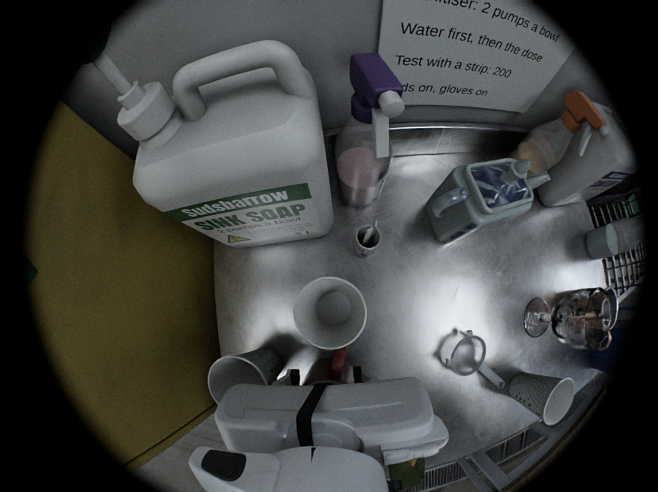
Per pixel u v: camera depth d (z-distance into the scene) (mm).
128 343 204
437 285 337
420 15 150
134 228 253
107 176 201
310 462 87
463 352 307
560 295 315
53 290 112
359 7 147
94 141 171
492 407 275
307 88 151
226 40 160
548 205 350
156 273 291
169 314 303
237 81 160
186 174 149
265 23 153
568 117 198
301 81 141
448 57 201
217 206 197
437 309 328
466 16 141
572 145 245
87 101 146
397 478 214
